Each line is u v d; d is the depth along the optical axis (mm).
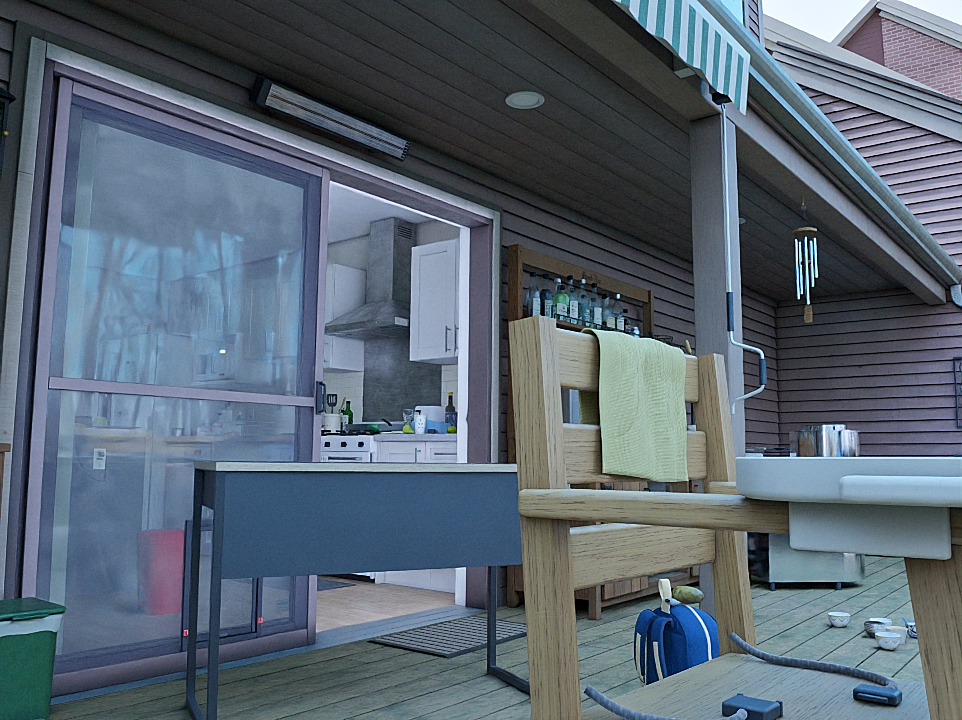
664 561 811
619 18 2579
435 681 2865
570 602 652
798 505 498
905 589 4890
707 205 3202
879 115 7549
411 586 4946
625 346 801
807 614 4119
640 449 783
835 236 5629
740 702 648
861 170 4388
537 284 4805
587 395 801
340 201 5449
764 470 491
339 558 2343
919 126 7298
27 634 2235
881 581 5214
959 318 6970
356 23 2908
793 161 3877
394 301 5703
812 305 7780
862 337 7461
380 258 5829
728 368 3085
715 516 546
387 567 2402
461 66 3231
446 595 4650
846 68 7702
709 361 922
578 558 704
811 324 7757
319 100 3391
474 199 4372
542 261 4698
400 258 5808
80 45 2736
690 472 881
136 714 2430
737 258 3218
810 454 5044
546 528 653
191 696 2527
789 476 479
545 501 640
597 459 751
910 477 419
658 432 831
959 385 6925
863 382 7417
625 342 805
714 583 896
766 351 7726
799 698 698
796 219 5244
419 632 3616
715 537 900
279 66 3241
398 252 5804
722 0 6630
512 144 4046
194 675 2538
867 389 7394
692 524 557
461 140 4001
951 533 451
